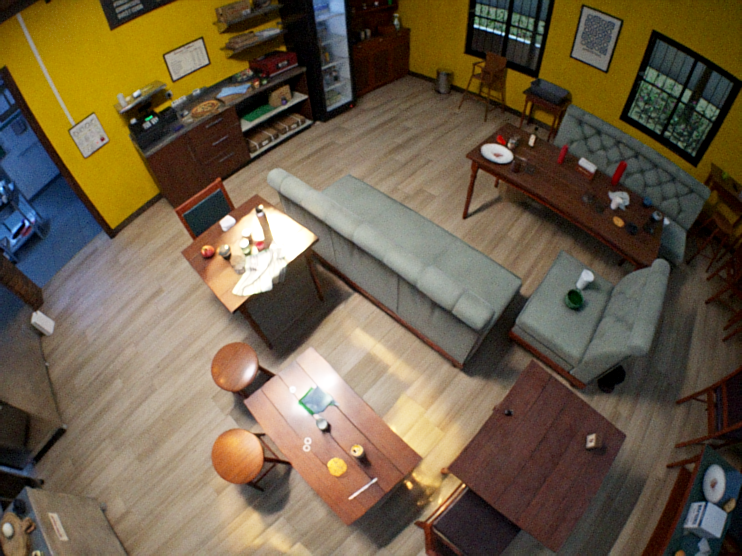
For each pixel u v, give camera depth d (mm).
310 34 3133
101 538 1347
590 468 1244
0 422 1358
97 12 1700
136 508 1737
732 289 2125
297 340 2512
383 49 4241
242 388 1855
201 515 1769
